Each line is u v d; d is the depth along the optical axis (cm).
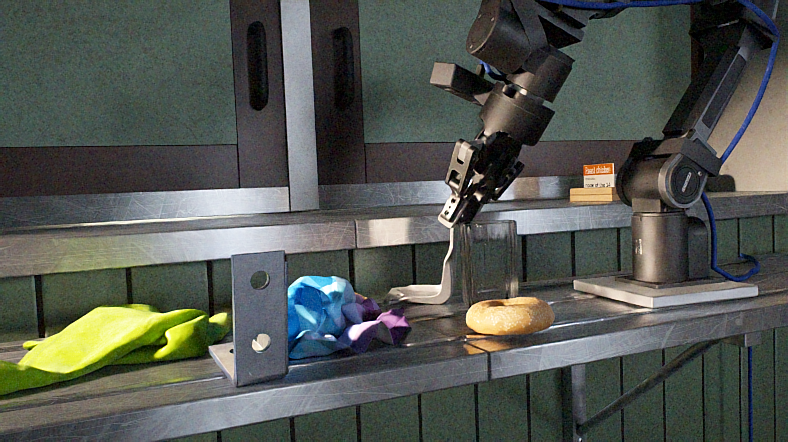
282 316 49.1
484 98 74.2
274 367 49.5
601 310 71.5
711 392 120.3
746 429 124.5
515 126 69.7
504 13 66.1
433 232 89.8
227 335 66.8
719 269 81.6
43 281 75.5
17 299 74.6
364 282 91.7
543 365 58.3
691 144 74.3
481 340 60.1
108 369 55.4
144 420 44.8
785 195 118.6
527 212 96.0
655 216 75.9
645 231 76.6
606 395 110.3
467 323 63.3
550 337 60.2
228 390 48.0
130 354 56.6
